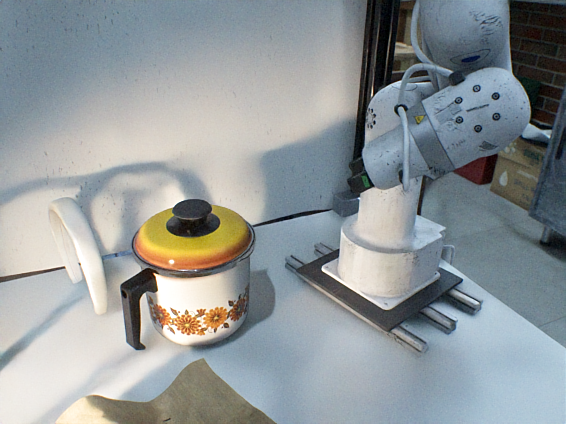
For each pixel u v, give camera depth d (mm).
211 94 774
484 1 442
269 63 796
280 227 911
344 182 963
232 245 572
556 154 2032
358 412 545
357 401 559
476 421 538
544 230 2232
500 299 1888
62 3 633
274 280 763
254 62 782
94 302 650
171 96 748
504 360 621
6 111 655
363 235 681
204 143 805
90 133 720
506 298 1894
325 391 571
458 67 515
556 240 2297
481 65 514
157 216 622
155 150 777
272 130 853
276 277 770
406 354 627
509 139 458
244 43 760
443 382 586
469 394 571
